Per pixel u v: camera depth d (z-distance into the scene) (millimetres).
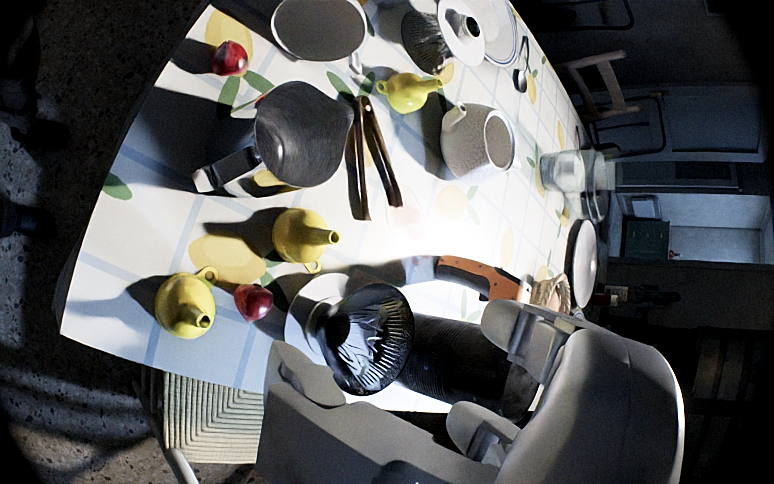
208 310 307
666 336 2047
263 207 379
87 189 791
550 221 882
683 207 4104
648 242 4611
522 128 770
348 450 67
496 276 481
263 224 379
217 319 346
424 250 550
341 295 423
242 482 1105
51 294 714
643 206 4464
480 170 535
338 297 416
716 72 1497
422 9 539
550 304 771
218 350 346
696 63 1557
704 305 1909
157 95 291
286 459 76
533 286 787
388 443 72
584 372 67
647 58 1789
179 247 319
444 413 1131
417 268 541
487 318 178
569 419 56
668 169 4032
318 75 415
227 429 647
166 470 914
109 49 776
